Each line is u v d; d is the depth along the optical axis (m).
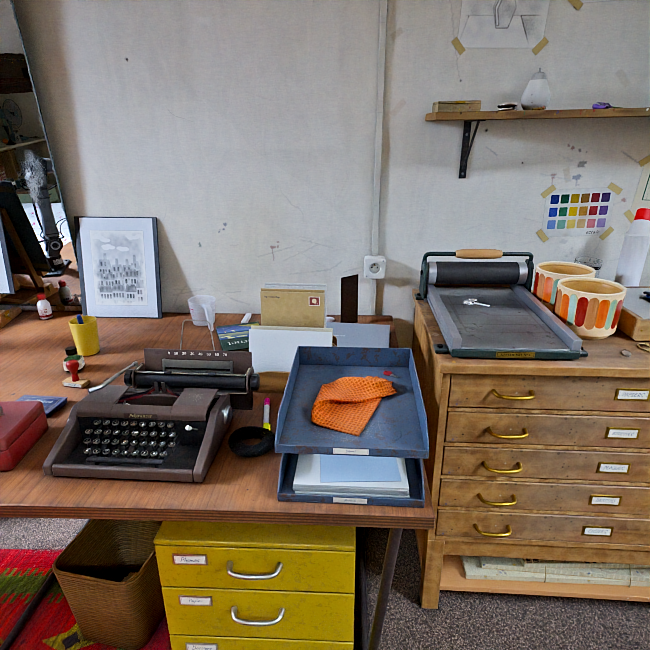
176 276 1.747
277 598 1.009
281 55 1.466
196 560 0.978
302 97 1.506
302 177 1.595
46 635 1.434
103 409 1.004
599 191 1.565
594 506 1.319
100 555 1.501
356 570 1.626
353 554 0.953
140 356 1.444
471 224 1.625
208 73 1.495
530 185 1.569
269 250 1.693
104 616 1.339
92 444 0.988
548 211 1.595
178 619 1.046
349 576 0.976
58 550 1.712
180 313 1.777
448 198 1.597
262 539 0.965
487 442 1.261
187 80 1.505
